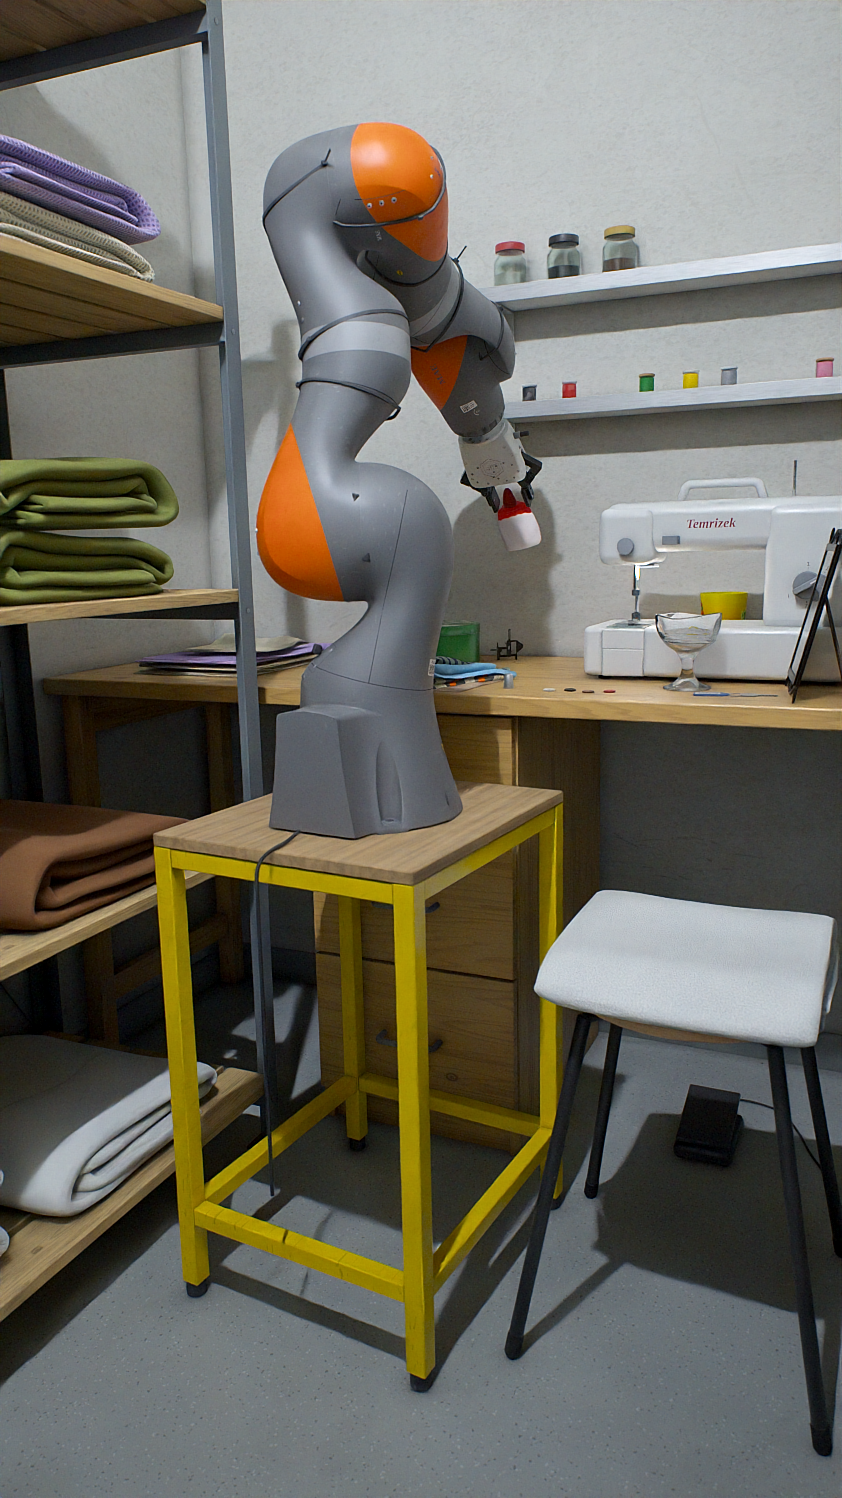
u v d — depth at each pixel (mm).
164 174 2190
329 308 1297
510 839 1380
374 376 1300
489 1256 1523
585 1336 1368
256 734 1689
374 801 1314
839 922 1982
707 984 1207
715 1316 1399
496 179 1999
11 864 1347
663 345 1930
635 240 1919
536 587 2105
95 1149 1475
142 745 2222
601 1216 1607
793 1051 2049
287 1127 1617
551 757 1797
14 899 1319
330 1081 1870
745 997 1183
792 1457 1186
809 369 1841
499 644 2157
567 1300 1433
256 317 2249
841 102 1755
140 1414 1264
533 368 2032
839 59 1746
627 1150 1777
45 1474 1187
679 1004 1192
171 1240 1575
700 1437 1214
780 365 1858
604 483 2016
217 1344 1369
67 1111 1536
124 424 2119
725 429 1912
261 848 1266
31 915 1316
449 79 2003
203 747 2415
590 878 2067
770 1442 1206
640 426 1971
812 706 1427
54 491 1332
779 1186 1672
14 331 1614
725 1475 1165
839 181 1775
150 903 1479
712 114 1834
